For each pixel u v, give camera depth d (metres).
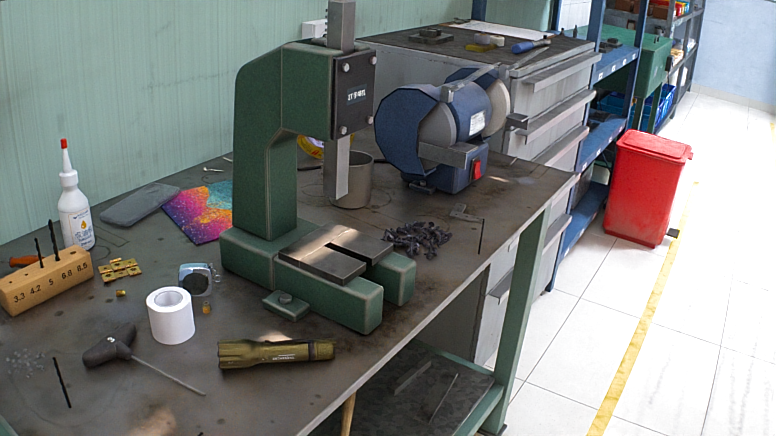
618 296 2.362
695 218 3.106
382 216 1.084
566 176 1.320
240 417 0.621
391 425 1.398
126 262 0.880
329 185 0.777
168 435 0.584
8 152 0.866
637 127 2.951
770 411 1.722
